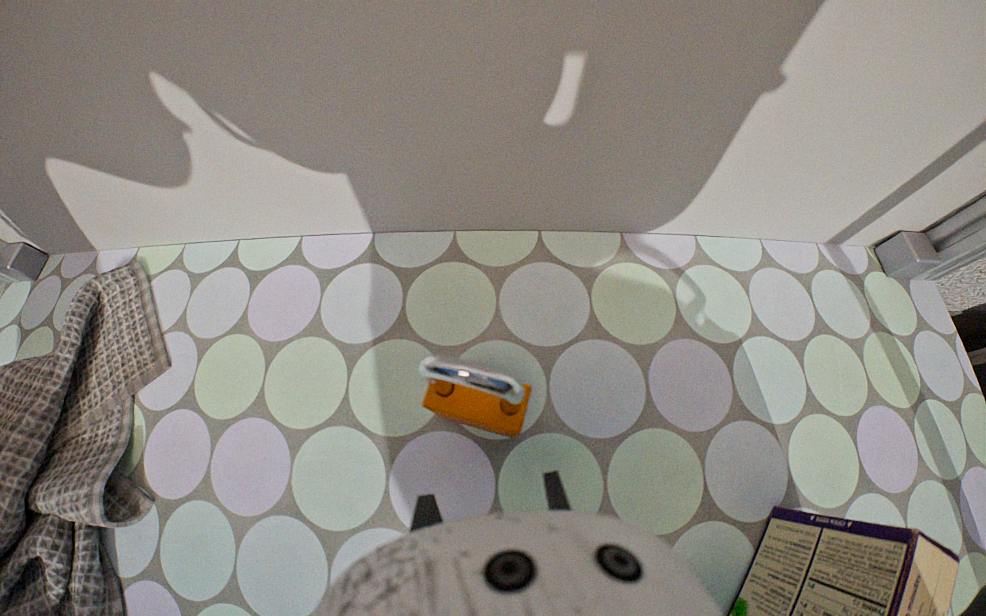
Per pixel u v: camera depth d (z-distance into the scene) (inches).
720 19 3.57
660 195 6.95
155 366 6.97
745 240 8.18
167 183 6.34
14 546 4.70
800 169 5.80
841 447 5.91
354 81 4.66
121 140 5.11
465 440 6.41
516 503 5.91
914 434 5.84
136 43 3.59
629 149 5.86
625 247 8.13
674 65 4.28
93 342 7.17
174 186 6.45
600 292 7.64
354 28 3.91
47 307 7.93
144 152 5.47
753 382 6.64
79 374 6.79
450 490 6.03
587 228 8.21
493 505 5.90
